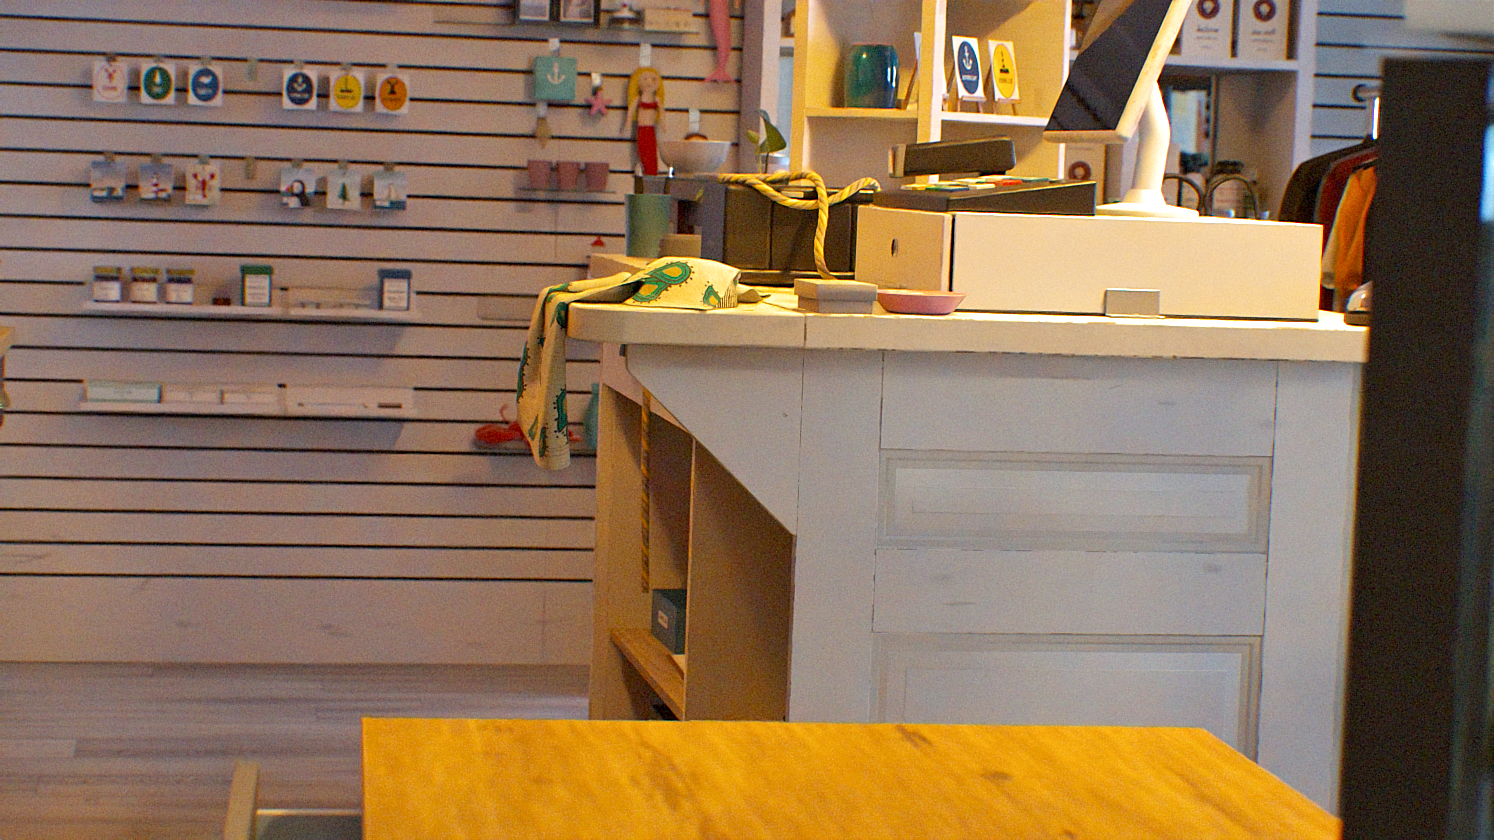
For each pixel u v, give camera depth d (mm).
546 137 7089
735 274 3024
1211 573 3151
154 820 5376
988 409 3090
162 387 6957
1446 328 1166
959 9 4489
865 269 3458
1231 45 7119
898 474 3086
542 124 7065
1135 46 3260
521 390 3204
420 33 7013
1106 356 3047
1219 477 3150
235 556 7026
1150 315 3152
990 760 1980
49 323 6900
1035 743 2045
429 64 7007
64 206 6883
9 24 6824
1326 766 3194
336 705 6550
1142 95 3198
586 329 2963
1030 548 3115
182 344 6960
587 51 7072
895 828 1766
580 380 7139
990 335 3020
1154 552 3137
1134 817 1821
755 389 3044
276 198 6969
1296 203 5803
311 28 6966
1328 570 3174
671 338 2960
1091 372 3107
